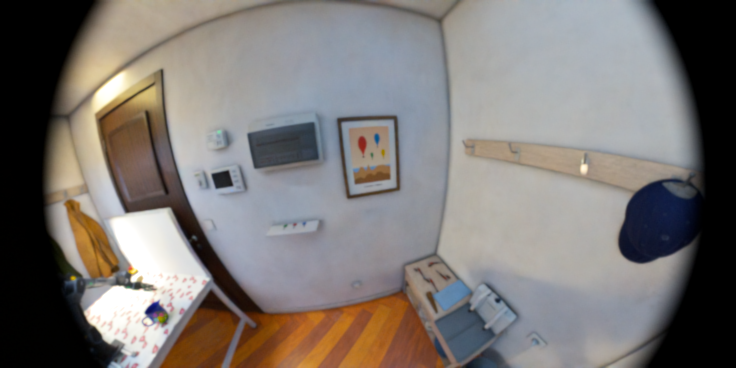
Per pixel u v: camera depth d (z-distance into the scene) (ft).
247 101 1.719
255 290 2.709
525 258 1.391
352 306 3.625
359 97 2.215
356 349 2.368
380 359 2.115
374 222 2.984
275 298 2.945
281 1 1.275
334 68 1.962
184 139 1.457
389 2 1.673
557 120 0.905
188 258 1.614
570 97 0.699
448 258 3.345
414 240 3.479
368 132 2.400
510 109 1.464
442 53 2.296
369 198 2.792
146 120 0.967
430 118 2.652
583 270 0.615
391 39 2.006
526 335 1.025
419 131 2.670
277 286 2.843
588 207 0.667
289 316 3.085
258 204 2.232
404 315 3.235
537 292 1.100
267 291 2.812
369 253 3.212
